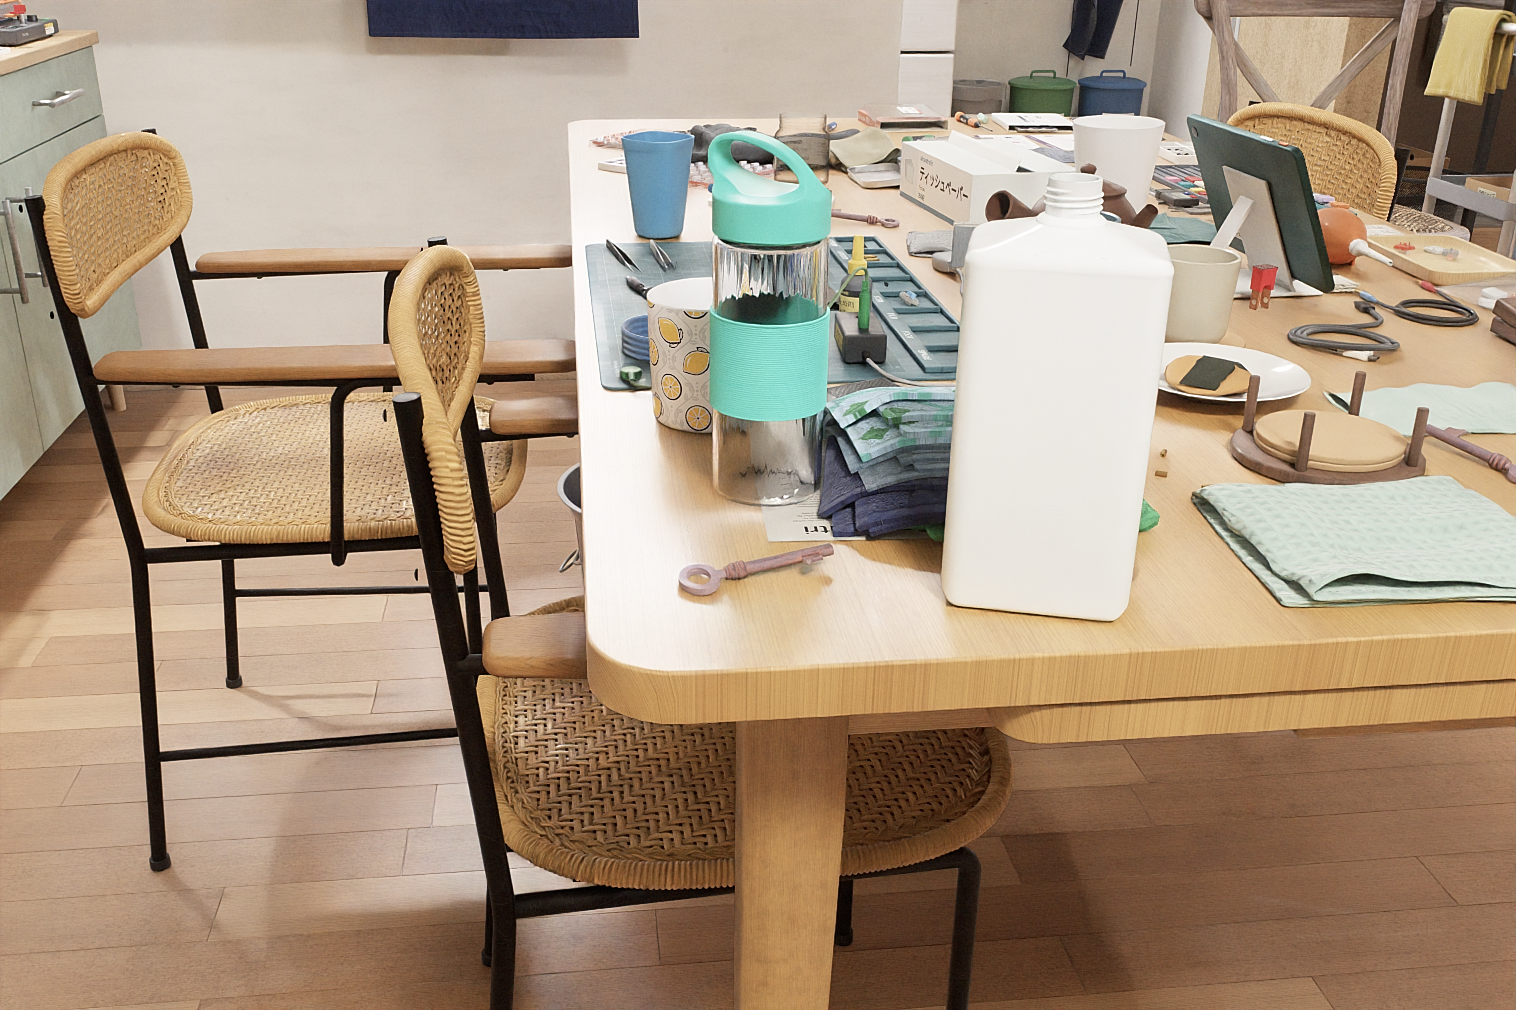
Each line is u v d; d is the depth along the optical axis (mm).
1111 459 654
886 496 778
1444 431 909
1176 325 1088
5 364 2311
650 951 1516
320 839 1687
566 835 1008
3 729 1898
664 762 1095
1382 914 1585
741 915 831
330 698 1980
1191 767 1848
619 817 1030
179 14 2878
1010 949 1525
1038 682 667
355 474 1625
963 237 1184
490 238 3136
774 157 1701
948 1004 1099
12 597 2249
